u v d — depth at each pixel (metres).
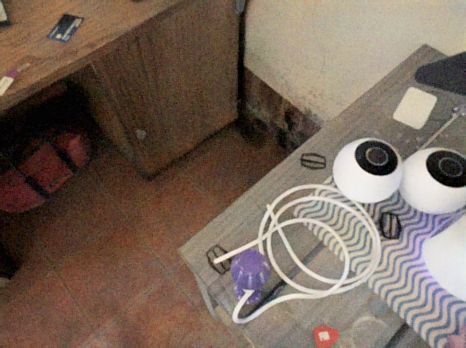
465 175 0.511
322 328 0.503
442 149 0.536
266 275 0.401
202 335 1.212
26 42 0.819
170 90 1.118
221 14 1.046
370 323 0.508
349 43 0.937
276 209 0.594
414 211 0.587
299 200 0.594
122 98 0.997
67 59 0.793
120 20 0.853
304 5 0.979
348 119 0.680
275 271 0.545
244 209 0.595
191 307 1.254
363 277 0.534
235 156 1.547
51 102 1.575
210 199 1.450
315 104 1.200
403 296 0.525
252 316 0.508
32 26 0.844
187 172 1.512
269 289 0.533
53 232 1.394
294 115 1.337
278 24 1.105
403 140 0.656
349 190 0.546
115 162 1.541
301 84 1.194
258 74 1.360
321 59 1.051
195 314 1.243
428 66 0.260
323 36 0.992
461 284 0.456
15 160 1.333
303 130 1.352
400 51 0.838
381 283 0.534
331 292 0.520
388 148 0.535
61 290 1.290
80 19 0.854
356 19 0.878
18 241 1.380
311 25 1.002
